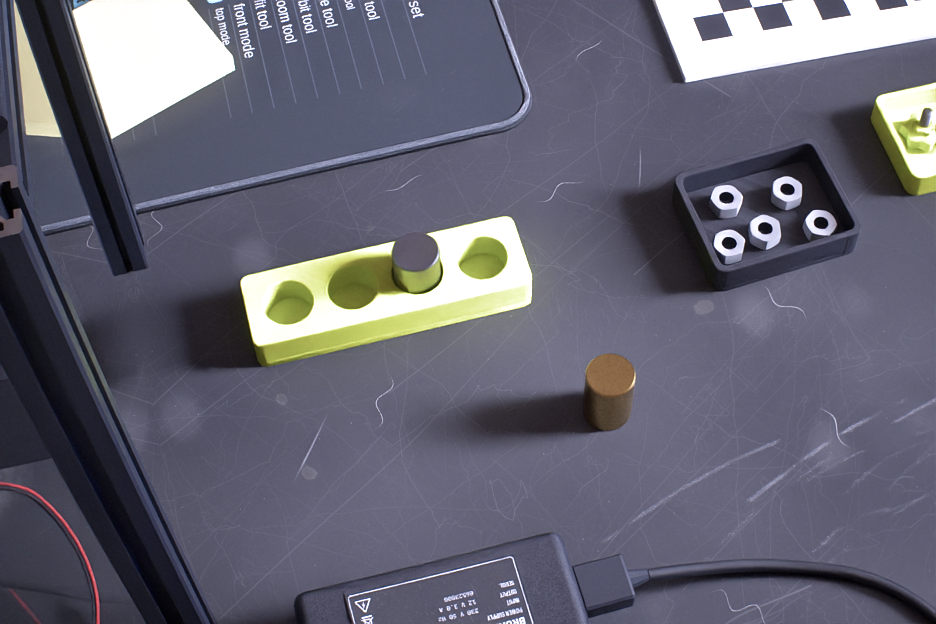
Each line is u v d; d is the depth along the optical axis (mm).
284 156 735
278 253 710
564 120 753
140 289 698
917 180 721
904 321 693
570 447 658
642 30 785
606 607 600
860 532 636
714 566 617
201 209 723
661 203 727
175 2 775
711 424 664
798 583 624
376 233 716
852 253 713
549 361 680
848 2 793
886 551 631
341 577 624
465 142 745
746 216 720
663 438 660
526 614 584
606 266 708
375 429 661
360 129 744
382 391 671
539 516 640
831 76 770
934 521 639
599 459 655
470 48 773
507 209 724
